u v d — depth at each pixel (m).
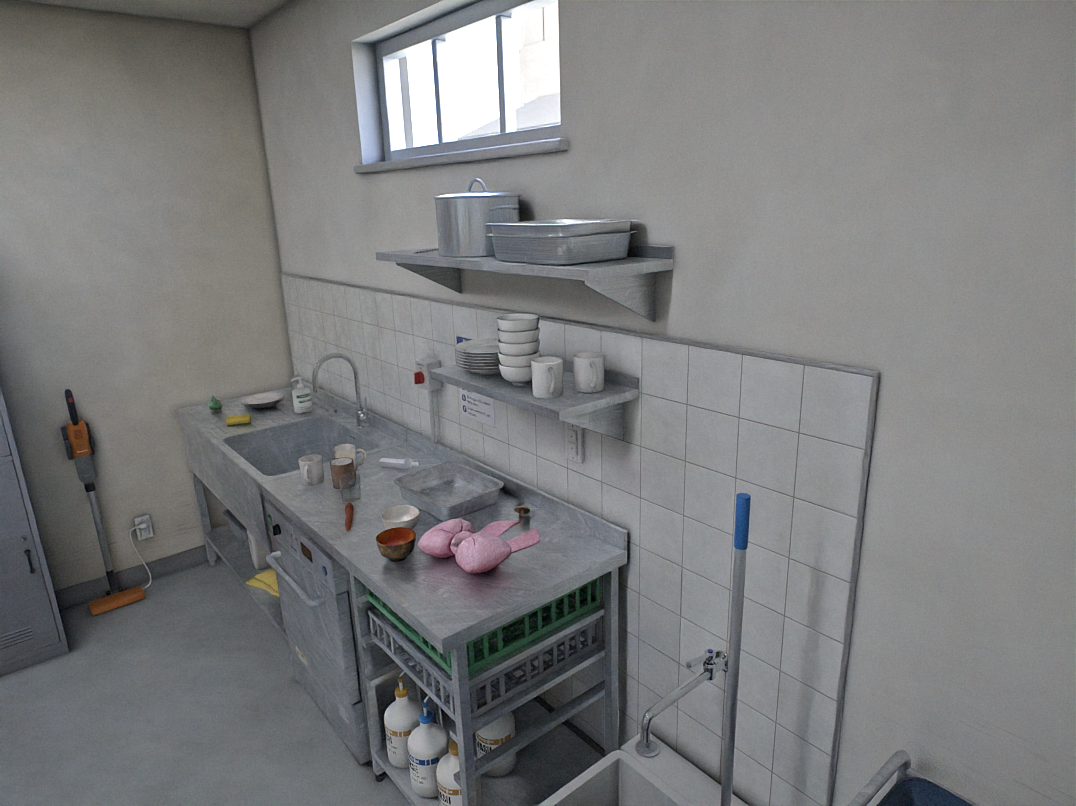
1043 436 1.133
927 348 1.245
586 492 2.071
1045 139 1.052
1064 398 1.100
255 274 3.639
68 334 3.168
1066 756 1.204
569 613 1.945
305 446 3.288
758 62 1.384
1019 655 1.230
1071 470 1.113
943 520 1.285
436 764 2.047
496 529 2.097
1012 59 1.064
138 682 2.823
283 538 2.423
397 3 2.338
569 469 2.113
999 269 1.133
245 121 3.462
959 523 1.264
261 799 2.244
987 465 1.207
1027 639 1.214
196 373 3.551
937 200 1.184
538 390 1.752
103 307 3.234
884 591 1.404
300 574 2.351
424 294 2.592
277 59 3.197
